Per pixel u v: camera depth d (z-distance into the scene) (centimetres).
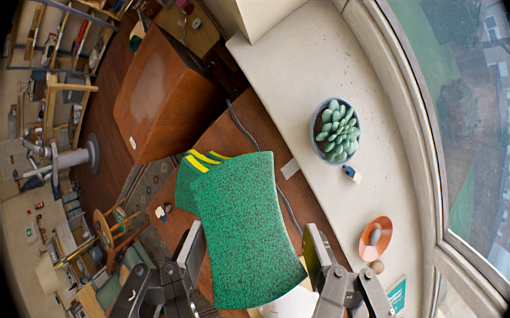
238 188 11.0
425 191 20.3
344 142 18.1
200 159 24.5
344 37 22.7
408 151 22.8
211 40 65.4
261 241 9.8
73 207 162.6
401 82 17.8
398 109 21.2
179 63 28.0
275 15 21.4
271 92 25.9
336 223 27.6
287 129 26.4
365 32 19.3
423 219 23.1
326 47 23.5
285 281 8.9
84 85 108.9
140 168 137.4
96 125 143.1
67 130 137.8
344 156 18.8
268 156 11.6
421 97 16.1
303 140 26.3
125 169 142.0
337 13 22.1
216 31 64.5
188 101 36.9
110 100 133.8
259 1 16.4
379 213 26.2
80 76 105.2
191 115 43.3
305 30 23.5
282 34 24.2
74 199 172.8
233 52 25.6
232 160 11.6
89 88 118.1
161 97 29.4
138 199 143.7
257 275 9.1
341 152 19.0
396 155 24.2
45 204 94.9
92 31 98.1
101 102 136.8
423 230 23.9
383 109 23.5
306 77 24.8
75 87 93.0
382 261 27.5
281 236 9.8
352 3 17.6
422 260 26.0
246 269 9.3
